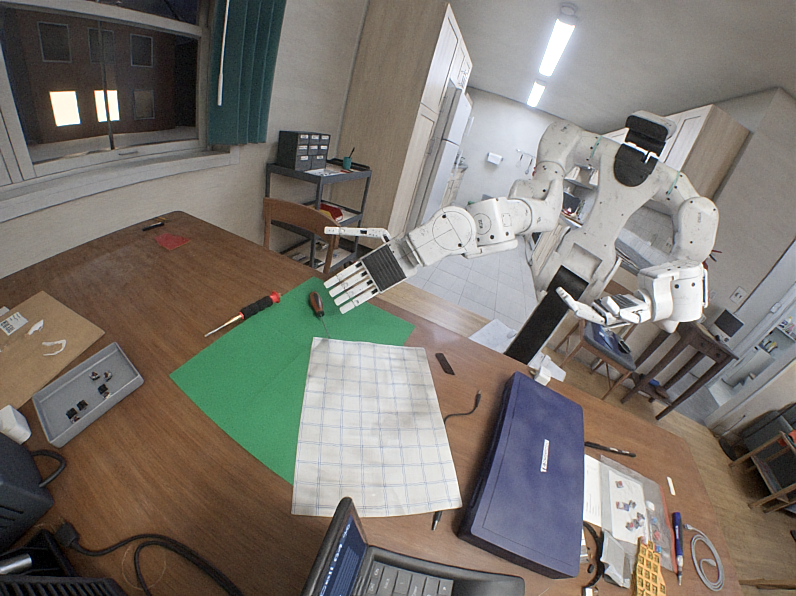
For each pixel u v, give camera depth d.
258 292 0.568
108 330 0.358
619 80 1.471
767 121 0.581
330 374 0.447
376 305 0.637
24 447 0.157
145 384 0.318
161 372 0.344
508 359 0.595
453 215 0.405
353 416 0.394
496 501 0.288
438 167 2.206
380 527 0.273
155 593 0.138
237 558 0.200
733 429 1.471
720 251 1.011
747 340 1.838
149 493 0.213
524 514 0.276
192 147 0.986
